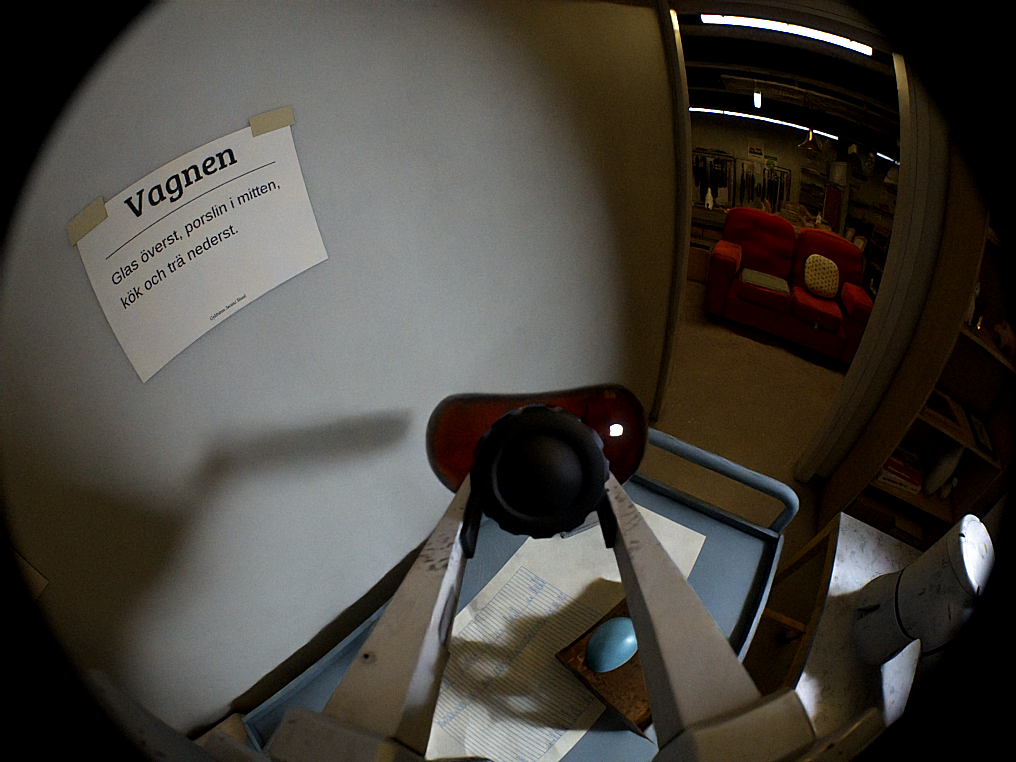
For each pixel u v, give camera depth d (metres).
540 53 0.335
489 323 0.480
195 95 0.101
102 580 0.107
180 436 0.197
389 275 0.330
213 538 0.235
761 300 2.065
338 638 0.425
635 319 0.999
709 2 0.399
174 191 0.131
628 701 0.246
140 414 0.160
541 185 0.458
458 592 0.065
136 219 0.113
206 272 0.182
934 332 0.383
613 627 0.294
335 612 0.407
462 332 0.445
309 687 0.292
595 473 0.070
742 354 2.128
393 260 0.327
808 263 1.837
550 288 0.571
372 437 0.383
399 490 0.447
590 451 0.070
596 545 0.463
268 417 0.270
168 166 0.116
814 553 0.485
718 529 0.431
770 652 0.686
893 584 0.192
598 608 0.383
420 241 0.343
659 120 0.736
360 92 0.212
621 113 0.561
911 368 0.532
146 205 0.115
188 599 0.204
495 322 0.490
